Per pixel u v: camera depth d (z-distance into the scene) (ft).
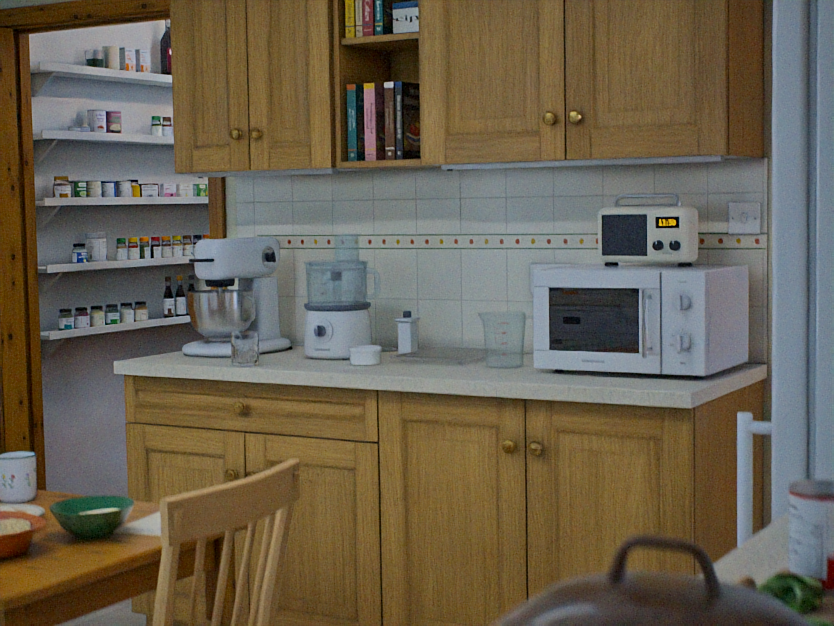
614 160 12.038
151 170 20.368
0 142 16.469
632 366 11.555
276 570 8.342
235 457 13.043
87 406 19.339
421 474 12.053
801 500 4.936
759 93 12.125
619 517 11.163
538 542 11.535
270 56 13.574
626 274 11.522
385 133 13.127
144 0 15.556
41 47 18.443
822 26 6.428
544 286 11.902
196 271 13.862
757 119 12.092
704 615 3.339
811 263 6.571
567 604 3.498
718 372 11.856
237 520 7.682
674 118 11.594
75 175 19.037
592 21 11.883
